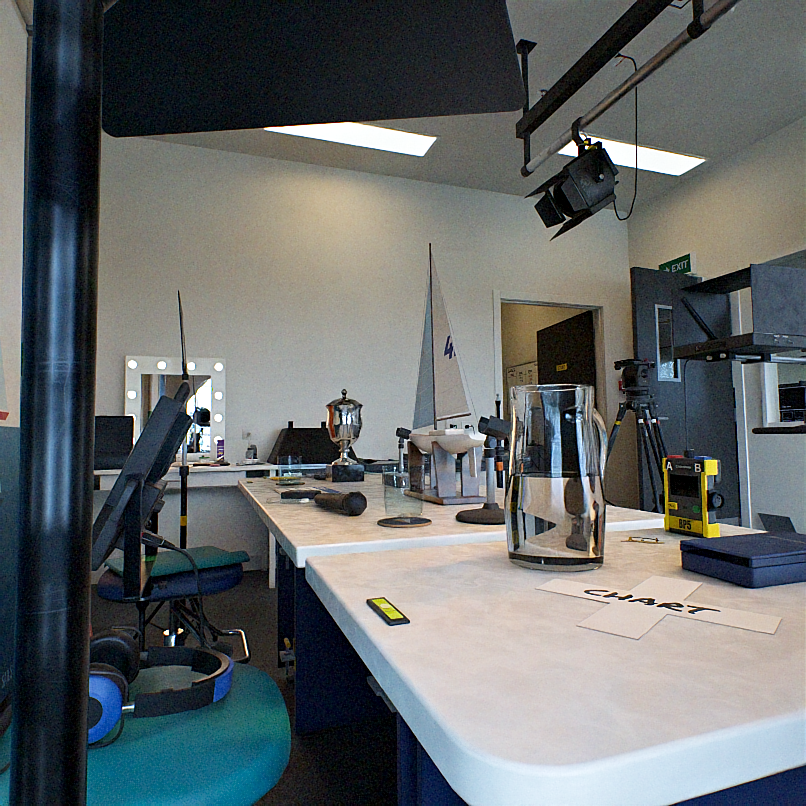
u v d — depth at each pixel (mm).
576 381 5364
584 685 345
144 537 1118
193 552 1710
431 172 4411
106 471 3145
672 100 3500
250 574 3782
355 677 1775
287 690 2028
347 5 252
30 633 99
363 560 689
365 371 4290
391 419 4335
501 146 4029
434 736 311
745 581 557
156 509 1088
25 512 101
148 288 3813
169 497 3773
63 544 102
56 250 104
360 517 1061
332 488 1689
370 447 4264
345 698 1760
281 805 1391
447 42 264
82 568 105
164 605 3094
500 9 251
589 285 5045
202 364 3782
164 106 297
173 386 3711
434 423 1415
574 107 3562
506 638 425
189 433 3725
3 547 1477
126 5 254
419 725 333
